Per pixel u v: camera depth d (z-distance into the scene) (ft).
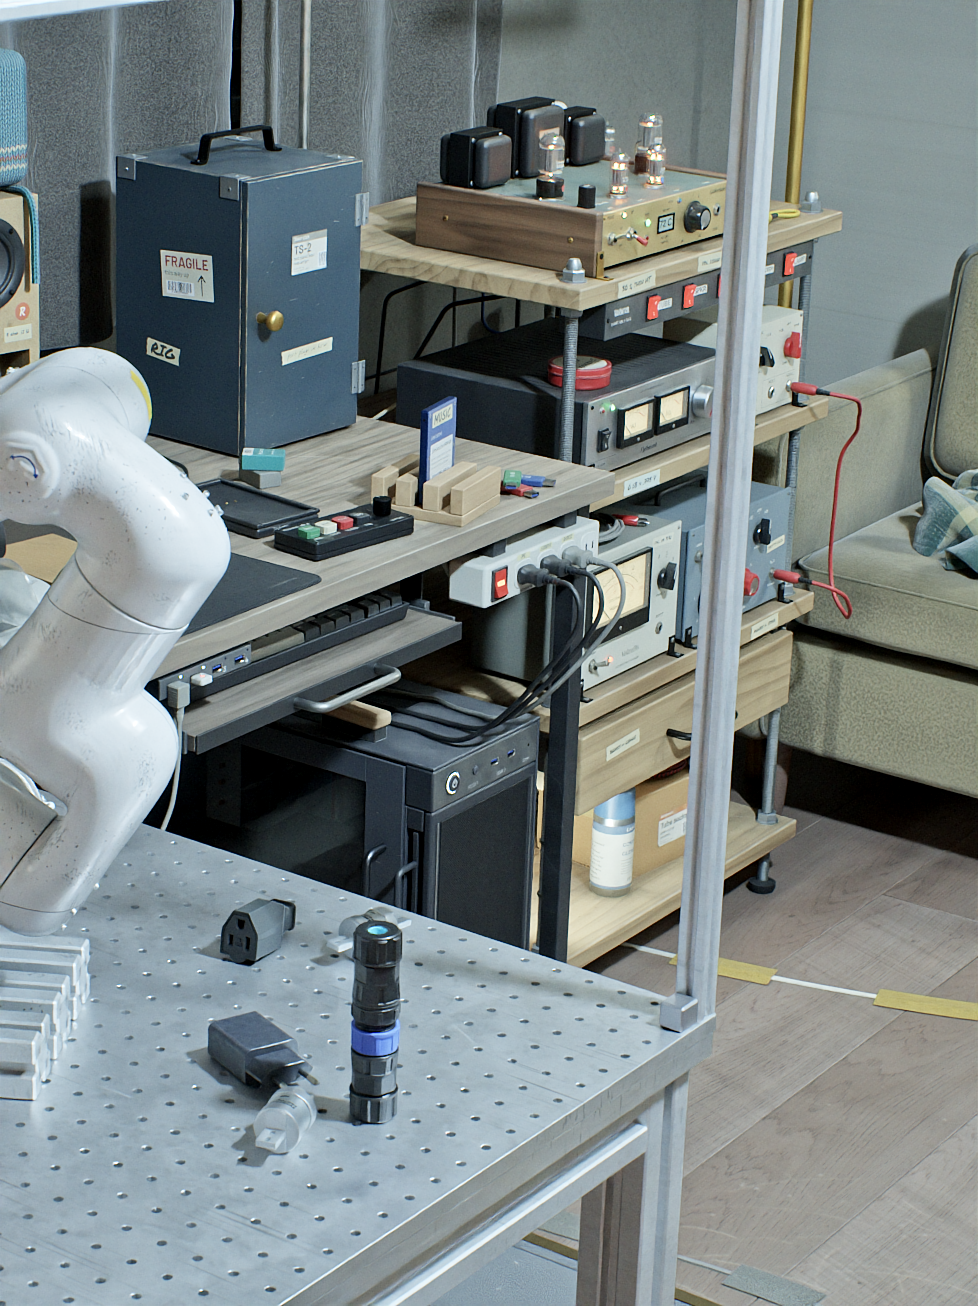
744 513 6.176
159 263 10.930
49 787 5.962
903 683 13.494
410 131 12.885
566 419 11.306
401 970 6.709
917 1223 10.845
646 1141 6.507
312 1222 5.680
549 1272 10.449
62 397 5.771
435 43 12.784
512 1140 6.004
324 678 9.797
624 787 12.106
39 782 5.973
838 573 13.492
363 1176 5.849
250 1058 6.153
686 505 12.562
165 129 11.630
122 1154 5.894
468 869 11.066
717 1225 10.783
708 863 6.393
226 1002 6.529
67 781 5.918
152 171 10.841
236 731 9.431
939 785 13.533
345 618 10.103
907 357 14.647
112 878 7.114
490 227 11.406
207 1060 6.275
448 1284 5.953
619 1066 6.317
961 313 14.283
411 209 12.276
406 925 6.826
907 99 15.171
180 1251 5.565
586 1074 6.278
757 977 12.690
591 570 11.631
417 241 11.614
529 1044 6.396
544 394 11.478
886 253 15.457
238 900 7.025
